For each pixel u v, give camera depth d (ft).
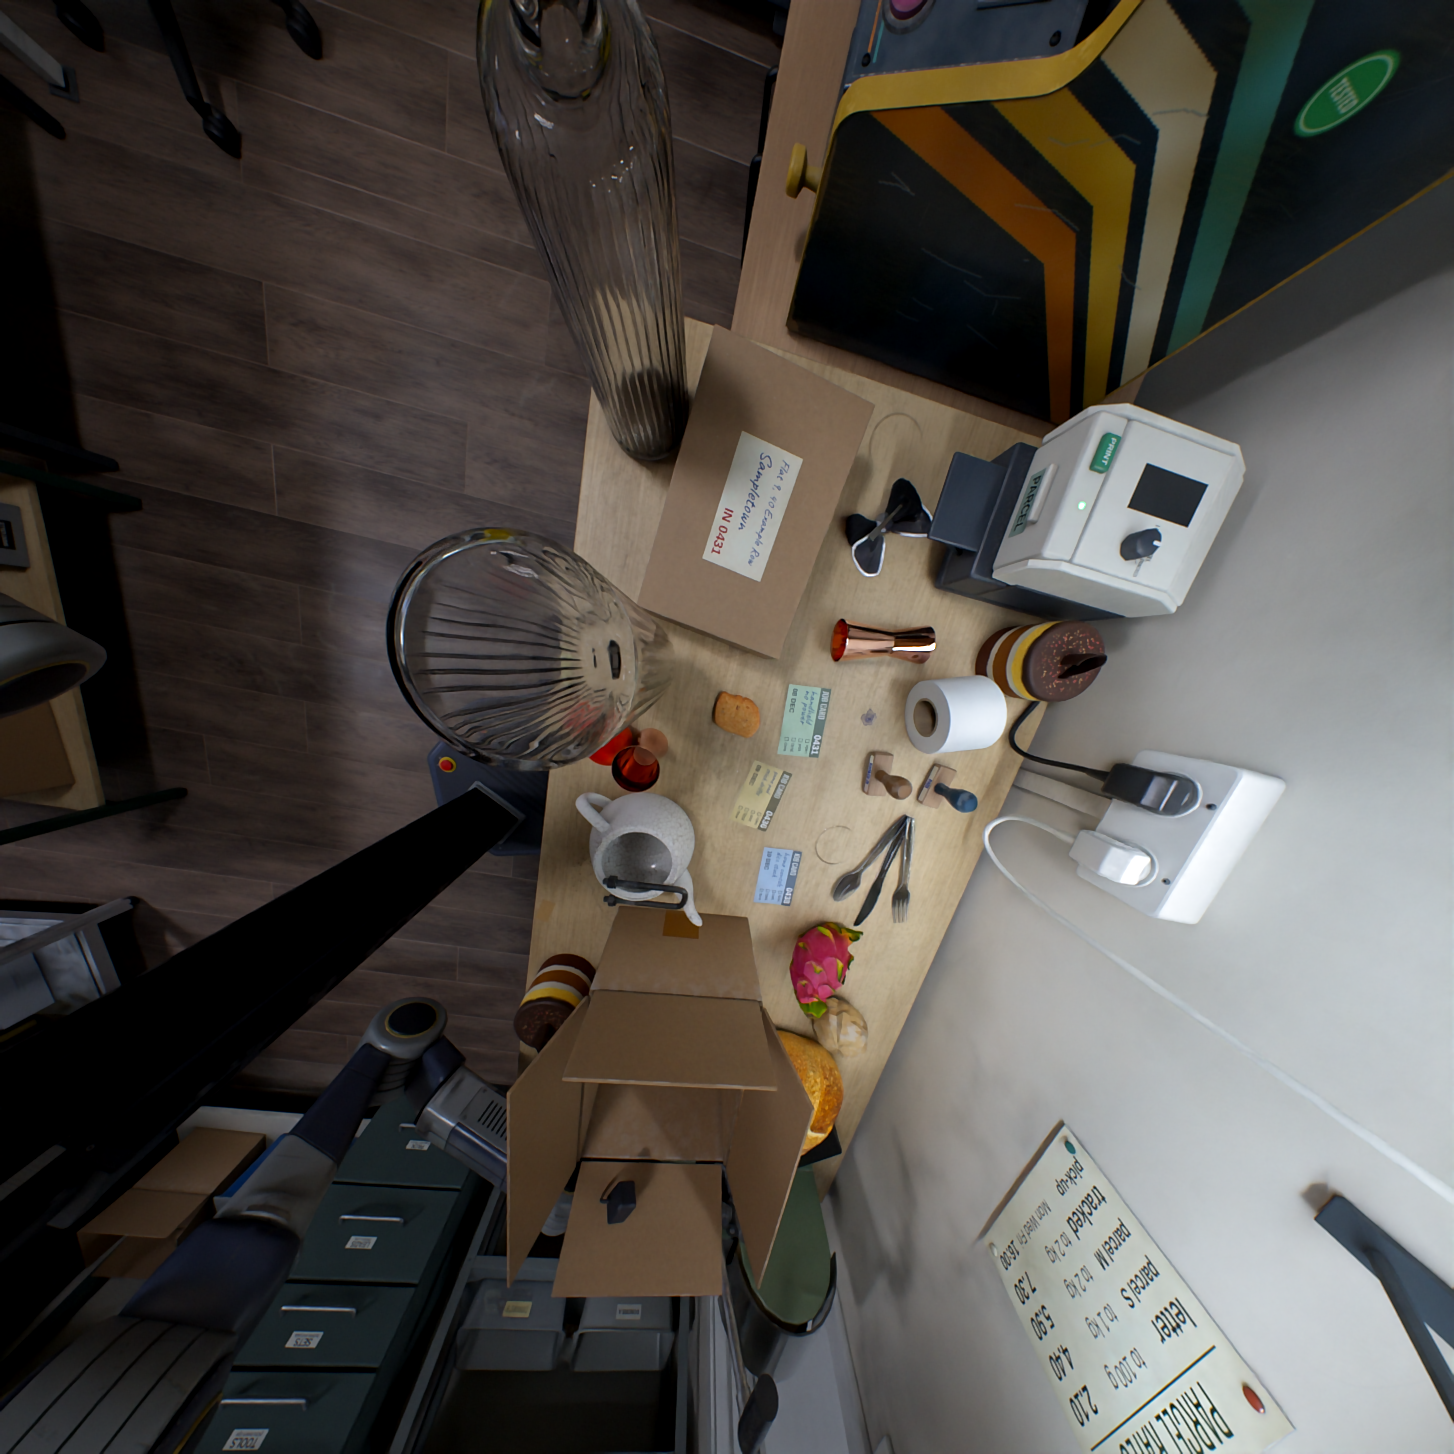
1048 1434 1.089
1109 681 1.336
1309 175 0.687
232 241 2.964
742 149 2.988
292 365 3.198
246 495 3.434
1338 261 0.977
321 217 2.957
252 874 4.462
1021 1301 1.216
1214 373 1.203
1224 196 0.737
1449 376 0.786
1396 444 0.836
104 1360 0.710
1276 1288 0.779
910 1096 1.860
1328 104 0.611
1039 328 1.063
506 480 3.522
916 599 1.343
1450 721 0.716
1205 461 0.892
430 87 2.795
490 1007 5.209
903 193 0.847
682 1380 3.786
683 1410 3.636
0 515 2.839
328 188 2.913
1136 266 0.877
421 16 2.694
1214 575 1.107
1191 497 0.912
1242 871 0.941
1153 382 1.386
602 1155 1.437
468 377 3.292
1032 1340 1.166
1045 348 1.114
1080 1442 1.014
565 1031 1.096
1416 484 0.801
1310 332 1.004
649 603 1.108
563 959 1.639
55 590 3.105
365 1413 3.172
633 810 1.288
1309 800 0.861
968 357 1.199
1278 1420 0.743
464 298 3.144
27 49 2.500
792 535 1.080
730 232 3.125
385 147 2.869
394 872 2.331
